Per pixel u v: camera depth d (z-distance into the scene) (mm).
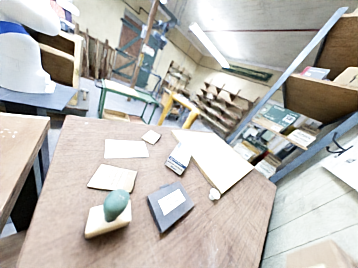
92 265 142
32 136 332
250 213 355
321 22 1797
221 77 5153
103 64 3324
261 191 508
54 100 540
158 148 416
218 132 5020
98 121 384
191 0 2850
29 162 287
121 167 278
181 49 5304
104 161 270
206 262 199
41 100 499
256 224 328
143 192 251
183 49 5354
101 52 3894
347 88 567
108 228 158
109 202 142
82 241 154
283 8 1898
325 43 776
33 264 125
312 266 110
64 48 1283
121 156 304
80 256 143
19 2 366
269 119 916
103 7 3317
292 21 2022
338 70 931
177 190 280
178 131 598
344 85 573
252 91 4142
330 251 110
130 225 192
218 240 240
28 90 497
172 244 198
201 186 354
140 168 302
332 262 101
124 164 289
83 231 162
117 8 3473
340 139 666
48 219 156
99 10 3312
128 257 162
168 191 266
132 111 2788
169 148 450
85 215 177
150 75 5280
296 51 2617
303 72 736
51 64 1304
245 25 2688
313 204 344
